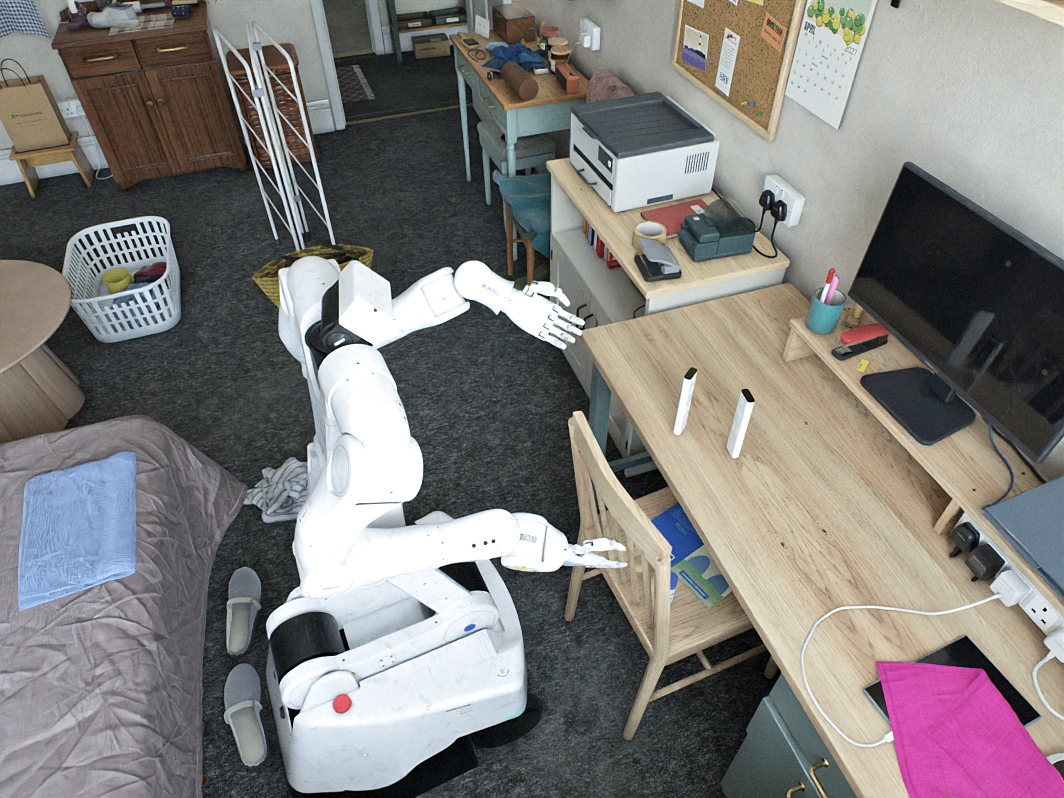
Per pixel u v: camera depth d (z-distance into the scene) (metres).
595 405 2.039
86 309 2.899
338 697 1.567
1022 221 1.345
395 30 5.110
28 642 1.440
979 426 1.474
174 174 3.996
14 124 3.724
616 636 2.082
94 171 4.159
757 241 2.084
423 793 1.792
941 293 1.382
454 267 3.408
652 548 1.295
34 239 3.648
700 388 1.742
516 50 3.202
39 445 1.820
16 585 1.532
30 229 3.718
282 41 4.062
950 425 1.460
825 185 1.844
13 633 1.454
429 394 2.802
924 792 1.094
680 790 1.788
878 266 1.517
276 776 1.824
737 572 1.382
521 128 2.993
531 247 2.807
